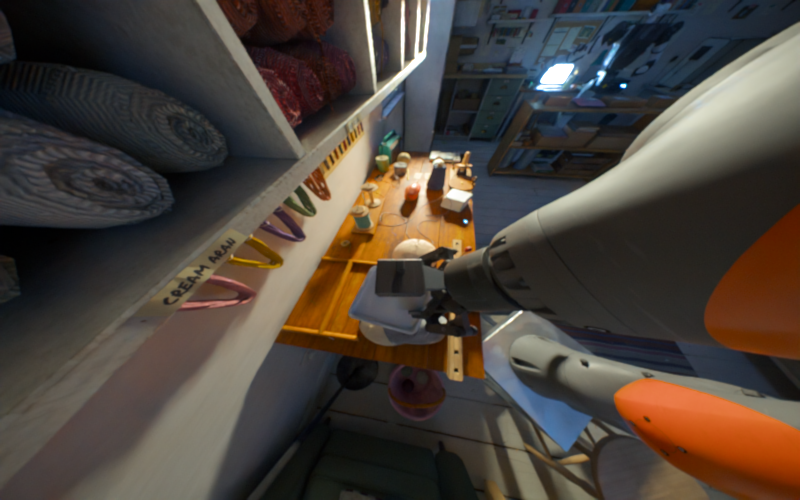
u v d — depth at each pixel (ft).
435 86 4.638
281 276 1.597
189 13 0.261
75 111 0.274
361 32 0.755
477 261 0.397
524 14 6.144
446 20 3.590
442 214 2.581
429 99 4.934
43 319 0.237
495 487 2.351
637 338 3.493
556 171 6.824
